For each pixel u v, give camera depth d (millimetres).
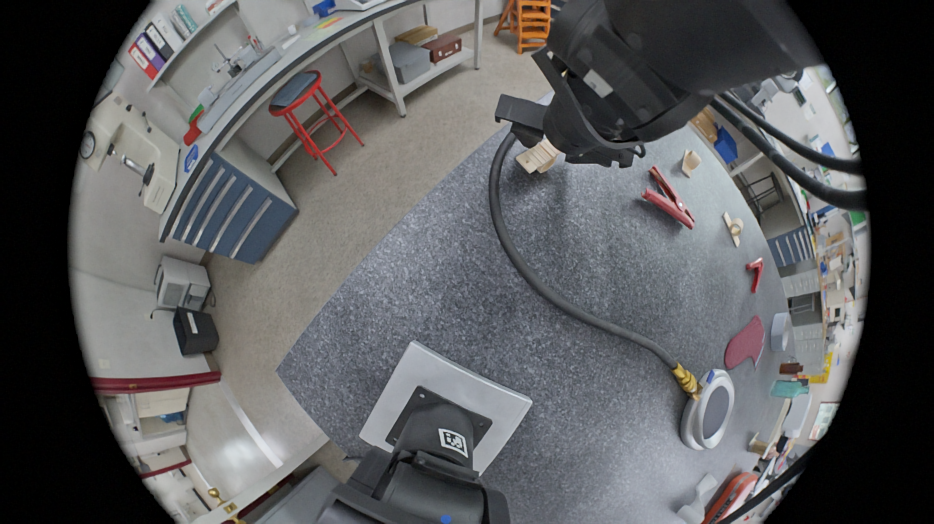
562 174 287
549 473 189
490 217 270
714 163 315
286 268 1216
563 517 160
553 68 96
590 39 55
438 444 125
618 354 229
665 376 216
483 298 248
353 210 1311
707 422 163
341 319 239
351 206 1317
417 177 1363
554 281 252
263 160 1218
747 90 608
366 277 252
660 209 278
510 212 272
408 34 1334
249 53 440
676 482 148
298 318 1140
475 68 1642
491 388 208
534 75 1645
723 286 245
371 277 252
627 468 179
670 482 152
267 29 590
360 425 206
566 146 175
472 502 77
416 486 79
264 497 425
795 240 648
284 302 1161
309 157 1426
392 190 1342
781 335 164
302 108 1305
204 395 872
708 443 141
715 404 170
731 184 304
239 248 948
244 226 914
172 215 418
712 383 184
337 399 214
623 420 204
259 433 879
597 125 111
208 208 634
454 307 245
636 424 200
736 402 178
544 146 261
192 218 542
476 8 1058
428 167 1380
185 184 436
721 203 288
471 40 1808
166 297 654
